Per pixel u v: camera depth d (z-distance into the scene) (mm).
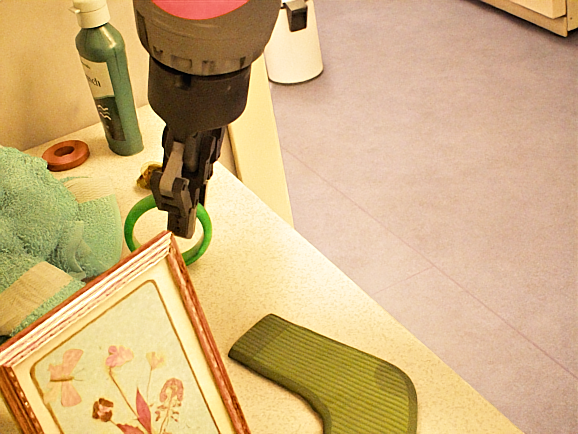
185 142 780
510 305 2210
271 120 1271
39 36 1098
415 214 2547
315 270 872
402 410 708
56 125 1152
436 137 2841
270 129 1276
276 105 3135
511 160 2689
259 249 910
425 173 2696
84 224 975
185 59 724
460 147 2779
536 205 2504
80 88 1147
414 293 2293
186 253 902
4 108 1113
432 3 3618
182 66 729
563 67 3082
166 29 704
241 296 857
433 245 2430
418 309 2245
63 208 960
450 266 2354
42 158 1089
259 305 844
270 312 834
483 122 2873
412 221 2524
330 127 2973
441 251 2406
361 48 3386
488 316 2191
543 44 3230
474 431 694
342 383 740
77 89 1146
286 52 3172
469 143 2790
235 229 941
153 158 1073
